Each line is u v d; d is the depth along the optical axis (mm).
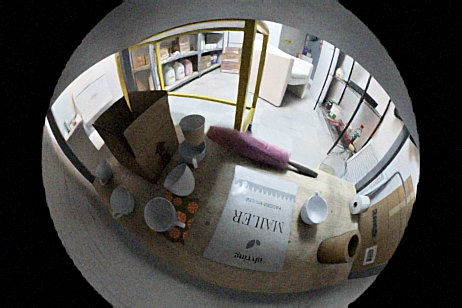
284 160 454
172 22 150
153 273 183
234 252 277
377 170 273
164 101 320
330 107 1097
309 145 944
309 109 1391
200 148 484
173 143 462
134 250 246
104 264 65
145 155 321
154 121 314
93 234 117
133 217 310
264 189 406
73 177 204
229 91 1430
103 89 631
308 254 270
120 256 147
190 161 418
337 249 181
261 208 362
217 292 225
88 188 332
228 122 1028
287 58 818
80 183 257
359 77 587
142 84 1201
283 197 392
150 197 368
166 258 252
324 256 219
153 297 79
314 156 872
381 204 268
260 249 284
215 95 1337
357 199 323
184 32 483
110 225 266
